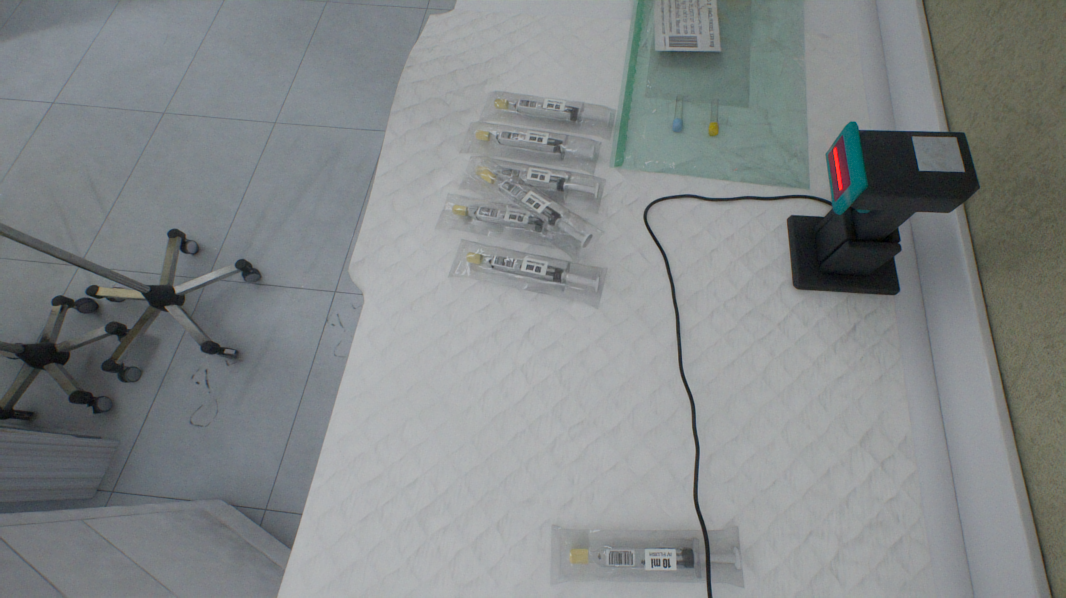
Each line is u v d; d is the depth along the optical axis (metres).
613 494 0.413
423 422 0.439
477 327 0.472
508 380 0.452
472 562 0.396
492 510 0.411
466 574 0.393
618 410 0.440
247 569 1.016
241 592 0.935
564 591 0.387
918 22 0.533
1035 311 0.366
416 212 0.522
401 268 0.498
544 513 0.409
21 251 1.558
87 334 1.344
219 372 1.395
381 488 0.419
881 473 0.415
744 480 0.415
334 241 1.548
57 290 1.504
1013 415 0.376
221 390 1.375
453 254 0.502
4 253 1.556
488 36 0.612
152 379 1.392
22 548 0.744
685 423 0.434
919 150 0.338
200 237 1.565
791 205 0.515
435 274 0.494
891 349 0.456
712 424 0.433
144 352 1.423
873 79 0.582
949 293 0.439
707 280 0.485
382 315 0.479
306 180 1.639
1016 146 0.399
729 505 0.408
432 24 0.617
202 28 1.917
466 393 0.448
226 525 1.136
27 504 1.275
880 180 0.334
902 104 0.543
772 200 0.517
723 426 0.432
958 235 0.436
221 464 1.300
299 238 1.555
